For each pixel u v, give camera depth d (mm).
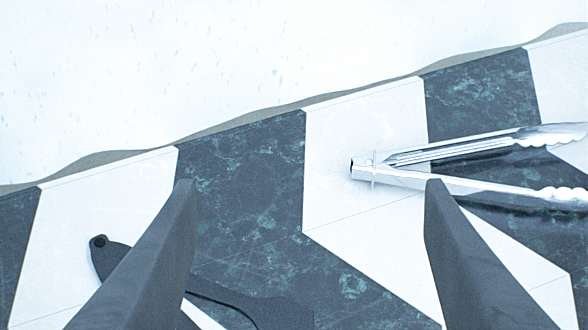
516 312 129
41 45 711
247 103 863
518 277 770
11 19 676
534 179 841
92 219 782
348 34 847
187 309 731
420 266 771
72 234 771
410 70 918
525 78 927
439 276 176
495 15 918
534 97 910
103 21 723
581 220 813
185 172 821
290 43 827
